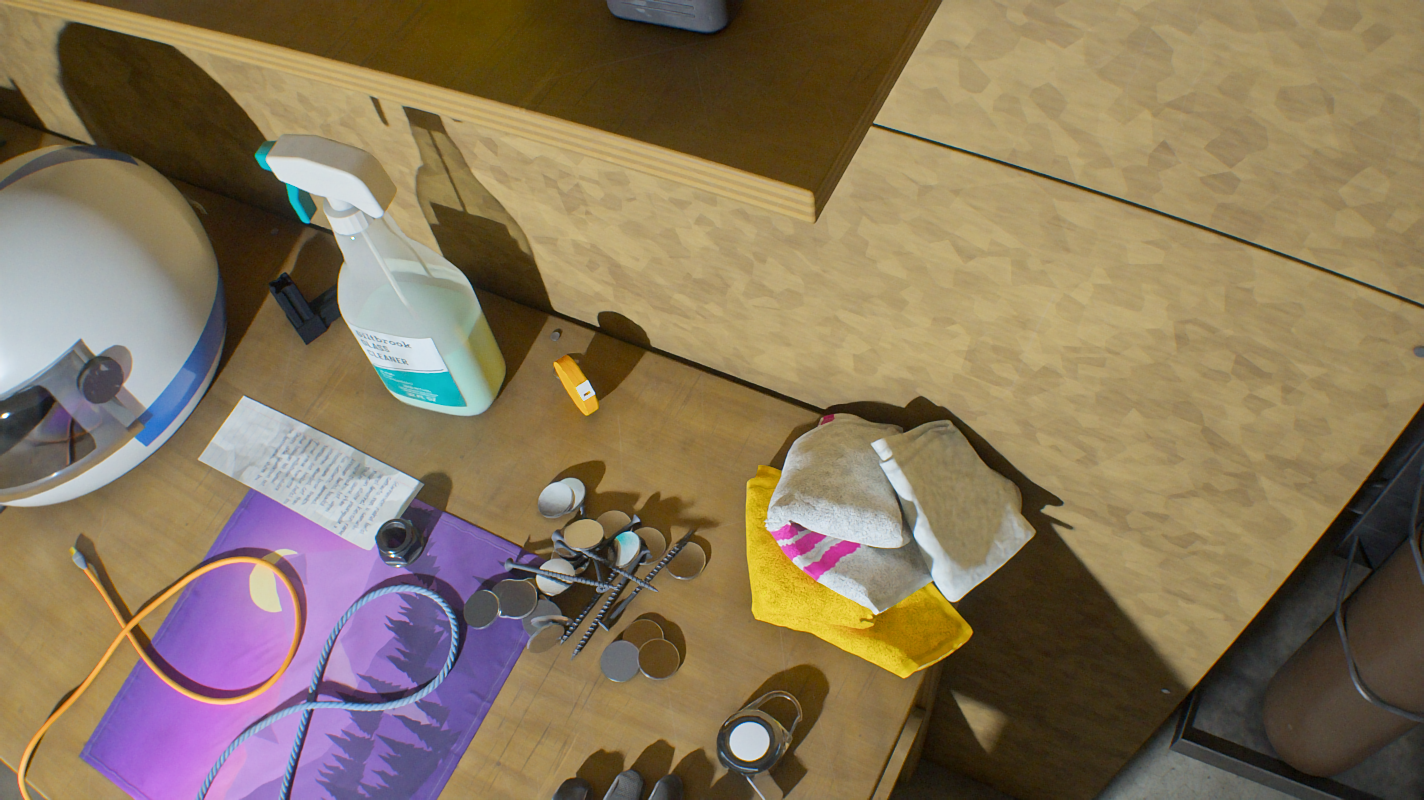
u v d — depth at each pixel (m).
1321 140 0.466
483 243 0.932
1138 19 0.466
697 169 0.433
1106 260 0.603
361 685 0.804
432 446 0.909
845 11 0.467
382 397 0.940
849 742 0.748
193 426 0.947
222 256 1.052
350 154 0.708
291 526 0.882
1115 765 1.256
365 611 0.835
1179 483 0.740
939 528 0.774
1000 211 0.613
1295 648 1.487
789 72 0.450
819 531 0.766
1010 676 1.174
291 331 0.990
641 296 0.881
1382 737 1.204
